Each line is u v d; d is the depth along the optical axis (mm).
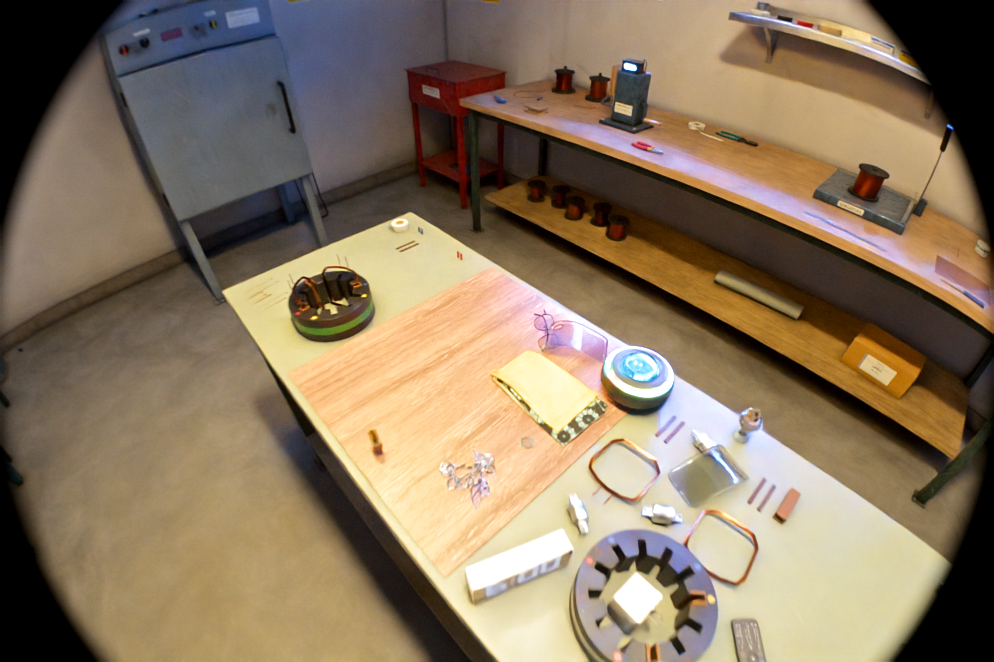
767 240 2318
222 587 1428
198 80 1862
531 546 635
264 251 2981
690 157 1881
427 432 857
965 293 1184
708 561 675
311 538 1571
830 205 1585
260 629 1338
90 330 2413
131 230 2584
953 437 1561
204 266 2417
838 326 2063
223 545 1538
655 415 886
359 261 1295
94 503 1625
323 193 3393
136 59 1671
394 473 794
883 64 1511
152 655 1240
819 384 2080
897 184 1712
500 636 606
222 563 1490
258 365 2201
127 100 1696
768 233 2295
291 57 2711
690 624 566
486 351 1017
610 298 2573
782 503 727
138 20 1580
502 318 1101
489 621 621
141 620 1319
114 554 1479
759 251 2383
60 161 2090
